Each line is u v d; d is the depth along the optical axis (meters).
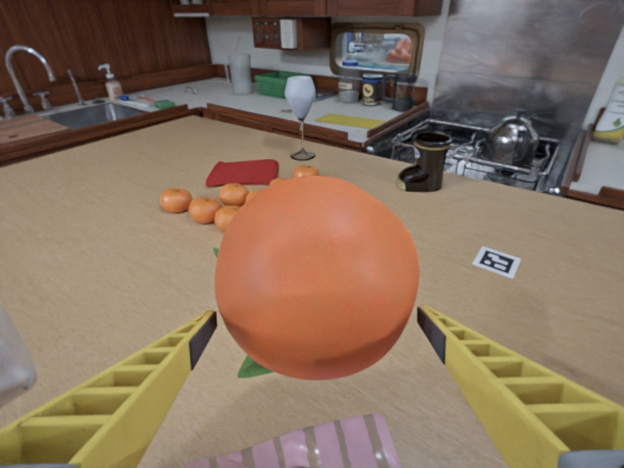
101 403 0.091
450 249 0.655
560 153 1.397
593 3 1.160
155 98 1.884
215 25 2.251
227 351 0.465
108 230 0.725
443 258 0.631
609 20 1.155
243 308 0.134
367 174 0.953
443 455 0.355
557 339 0.476
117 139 1.236
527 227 0.716
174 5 2.019
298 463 0.343
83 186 0.908
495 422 0.090
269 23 1.699
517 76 1.379
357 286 0.126
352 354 0.133
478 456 0.353
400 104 1.564
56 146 1.278
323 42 1.756
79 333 0.494
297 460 0.345
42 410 0.083
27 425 0.078
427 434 0.372
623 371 0.433
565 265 0.611
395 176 0.939
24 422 0.079
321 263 0.124
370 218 0.139
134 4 1.924
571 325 0.496
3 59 1.573
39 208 0.809
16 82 1.527
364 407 0.398
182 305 0.539
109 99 1.876
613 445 0.080
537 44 1.296
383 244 0.135
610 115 1.142
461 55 1.465
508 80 1.395
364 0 1.336
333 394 0.412
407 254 0.143
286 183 0.152
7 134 1.308
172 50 2.176
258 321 0.131
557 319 0.506
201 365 0.447
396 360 0.450
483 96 1.475
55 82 1.753
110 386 0.102
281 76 2.011
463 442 0.365
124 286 0.577
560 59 1.275
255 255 0.131
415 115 1.529
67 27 1.721
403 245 0.143
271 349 0.134
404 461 0.350
